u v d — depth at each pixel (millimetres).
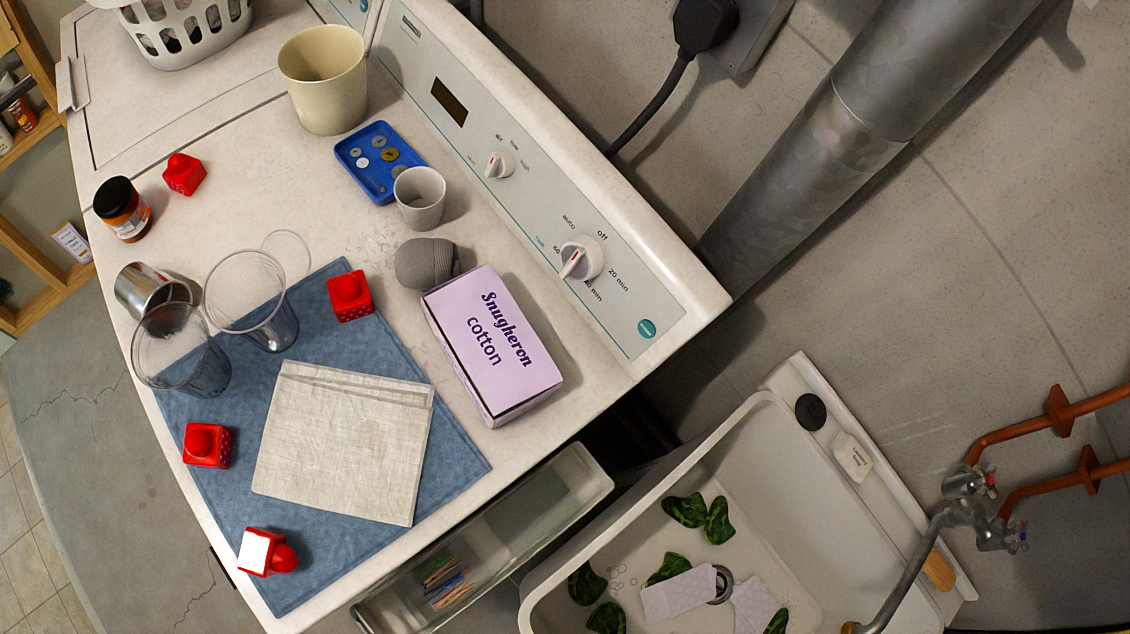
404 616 757
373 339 609
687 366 1099
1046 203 374
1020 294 442
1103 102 275
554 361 647
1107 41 242
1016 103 354
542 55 902
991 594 644
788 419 748
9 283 1054
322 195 676
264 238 636
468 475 570
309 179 682
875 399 706
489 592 1320
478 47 648
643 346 624
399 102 763
